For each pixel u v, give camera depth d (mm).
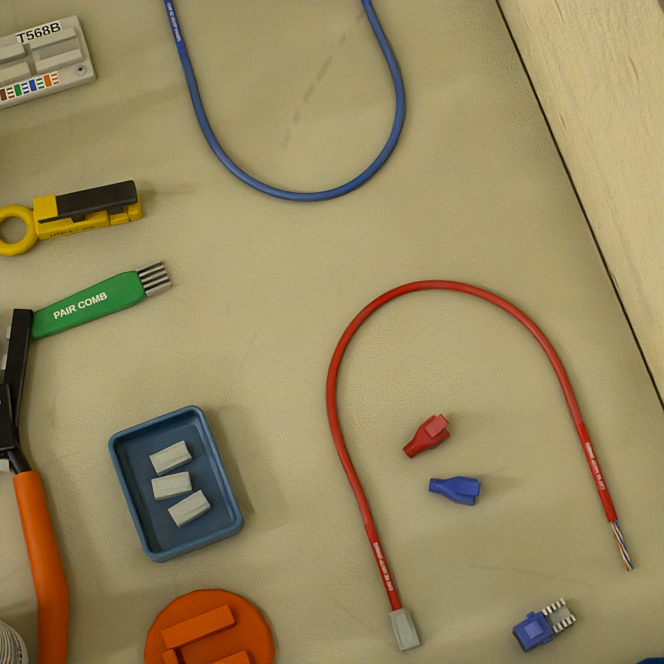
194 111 1030
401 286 979
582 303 976
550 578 923
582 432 944
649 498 935
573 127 961
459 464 947
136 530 926
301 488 947
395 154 1014
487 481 943
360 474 948
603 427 950
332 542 935
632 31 786
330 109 1026
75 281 996
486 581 924
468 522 935
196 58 1043
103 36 1051
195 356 976
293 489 947
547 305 977
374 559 931
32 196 1016
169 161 1020
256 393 967
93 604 930
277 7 1052
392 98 1027
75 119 1033
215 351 977
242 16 1051
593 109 904
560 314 974
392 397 962
